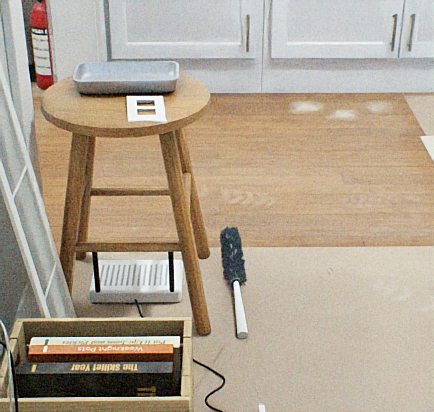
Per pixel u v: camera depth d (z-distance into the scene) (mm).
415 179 2333
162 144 1557
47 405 1246
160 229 2081
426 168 2396
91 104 1557
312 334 1698
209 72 2898
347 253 1978
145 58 2843
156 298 1786
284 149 2511
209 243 2022
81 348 1346
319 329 1713
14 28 1458
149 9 2763
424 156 2469
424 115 2748
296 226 2096
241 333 1678
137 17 2776
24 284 1607
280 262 1941
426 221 2121
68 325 1425
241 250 1908
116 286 1791
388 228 2088
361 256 1966
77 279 1876
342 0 2758
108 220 2121
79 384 1294
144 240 2033
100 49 2677
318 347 1661
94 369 1292
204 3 2756
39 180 1667
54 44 2669
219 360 1624
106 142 2554
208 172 2370
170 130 1499
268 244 2018
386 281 1872
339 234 2061
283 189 2277
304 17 2784
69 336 1436
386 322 1735
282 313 1762
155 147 2522
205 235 1918
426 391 1546
